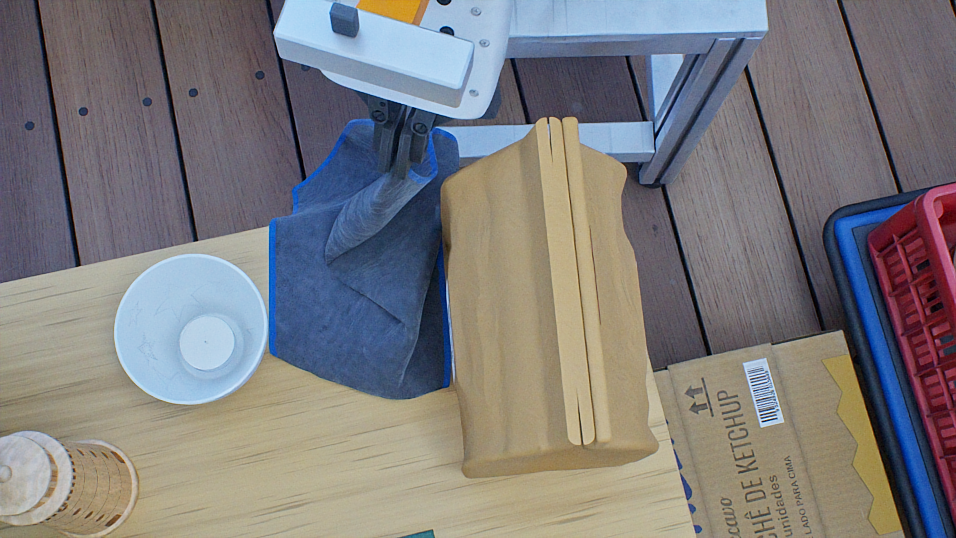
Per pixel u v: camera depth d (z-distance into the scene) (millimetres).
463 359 763
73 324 893
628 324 748
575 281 666
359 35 570
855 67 1542
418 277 870
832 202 1500
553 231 673
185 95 1516
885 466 1427
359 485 870
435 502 868
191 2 1545
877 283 1315
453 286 776
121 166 1494
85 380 883
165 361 870
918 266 1320
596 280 711
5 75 1518
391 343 853
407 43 569
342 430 879
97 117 1508
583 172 725
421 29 571
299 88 1521
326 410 882
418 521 865
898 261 1258
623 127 1371
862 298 1315
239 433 877
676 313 1464
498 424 722
